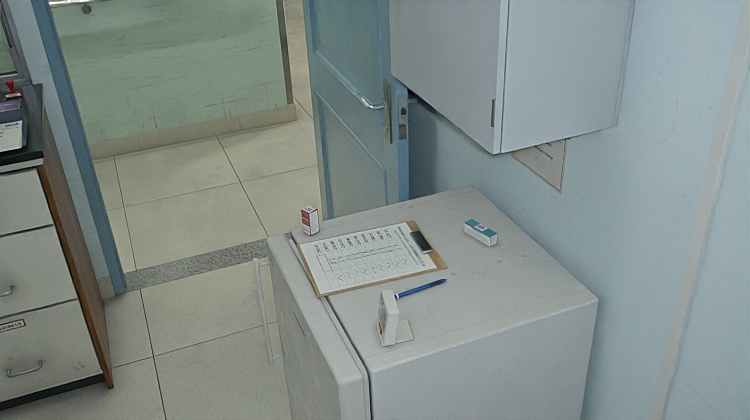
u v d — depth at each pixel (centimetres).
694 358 128.3
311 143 415.2
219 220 345.2
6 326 221.9
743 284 113.6
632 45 124.9
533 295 150.1
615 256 143.4
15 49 244.1
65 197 243.8
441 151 211.5
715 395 125.4
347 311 148.1
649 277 135.0
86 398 246.9
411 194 243.0
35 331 226.7
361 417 137.7
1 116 213.2
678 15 113.4
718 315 120.3
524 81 120.5
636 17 122.4
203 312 284.9
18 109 214.1
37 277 218.4
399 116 199.3
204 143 421.4
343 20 226.4
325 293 153.0
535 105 123.8
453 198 186.2
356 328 143.4
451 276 157.0
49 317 226.2
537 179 164.6
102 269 289.3
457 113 134.9
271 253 171.0
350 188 262.9
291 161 396.3
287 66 427.1
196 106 417.5
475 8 119.5
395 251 165.4
